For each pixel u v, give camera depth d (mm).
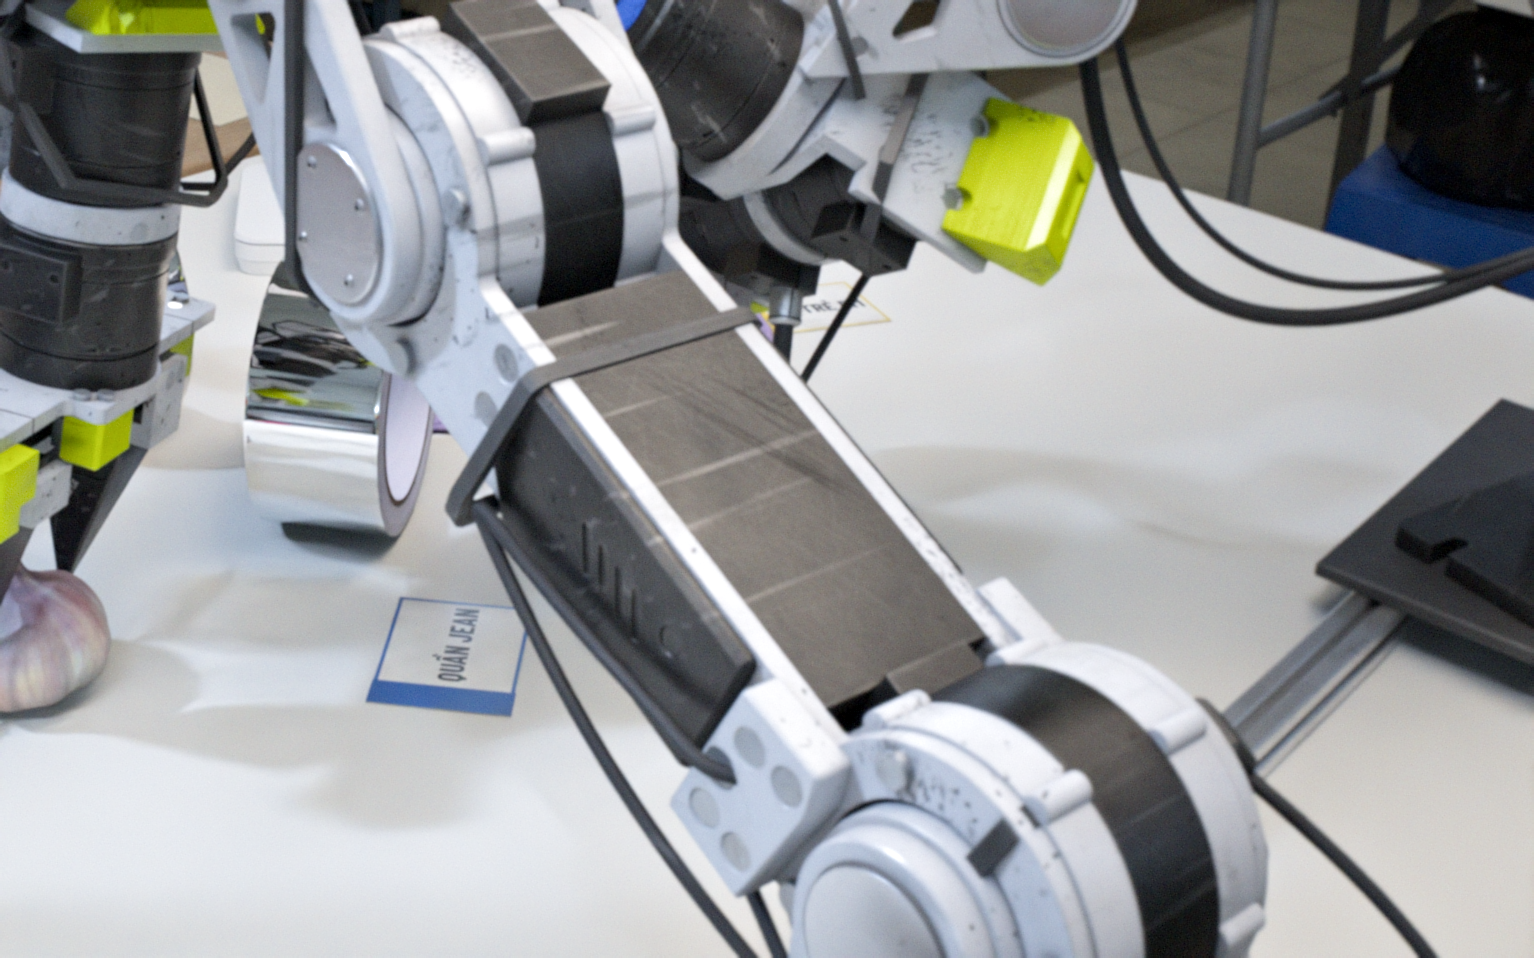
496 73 460
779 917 620
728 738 401
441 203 456
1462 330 995
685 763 426
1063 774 360
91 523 740
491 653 753
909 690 396
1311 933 598
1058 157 615
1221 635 751
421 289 467
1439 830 639
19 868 647
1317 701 685
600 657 430
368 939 616
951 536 823
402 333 486
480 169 451
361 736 710
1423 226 2050
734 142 627
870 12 594
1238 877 366
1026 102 3779
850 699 400
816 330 1001
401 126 465
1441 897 609
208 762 697
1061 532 824
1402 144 2102
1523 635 694
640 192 471
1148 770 364
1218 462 874
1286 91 3862
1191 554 805
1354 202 2095
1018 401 930
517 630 767
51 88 635
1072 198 620
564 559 445
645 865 644
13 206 654
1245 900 368
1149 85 3881
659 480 428
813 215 648
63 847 656
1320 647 706
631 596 427
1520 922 595
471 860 649
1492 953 583
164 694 734
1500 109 1982
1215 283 1051
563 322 454
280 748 704
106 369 666
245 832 663
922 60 601
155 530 837
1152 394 935
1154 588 783
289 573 807
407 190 460
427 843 657
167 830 664
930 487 860
